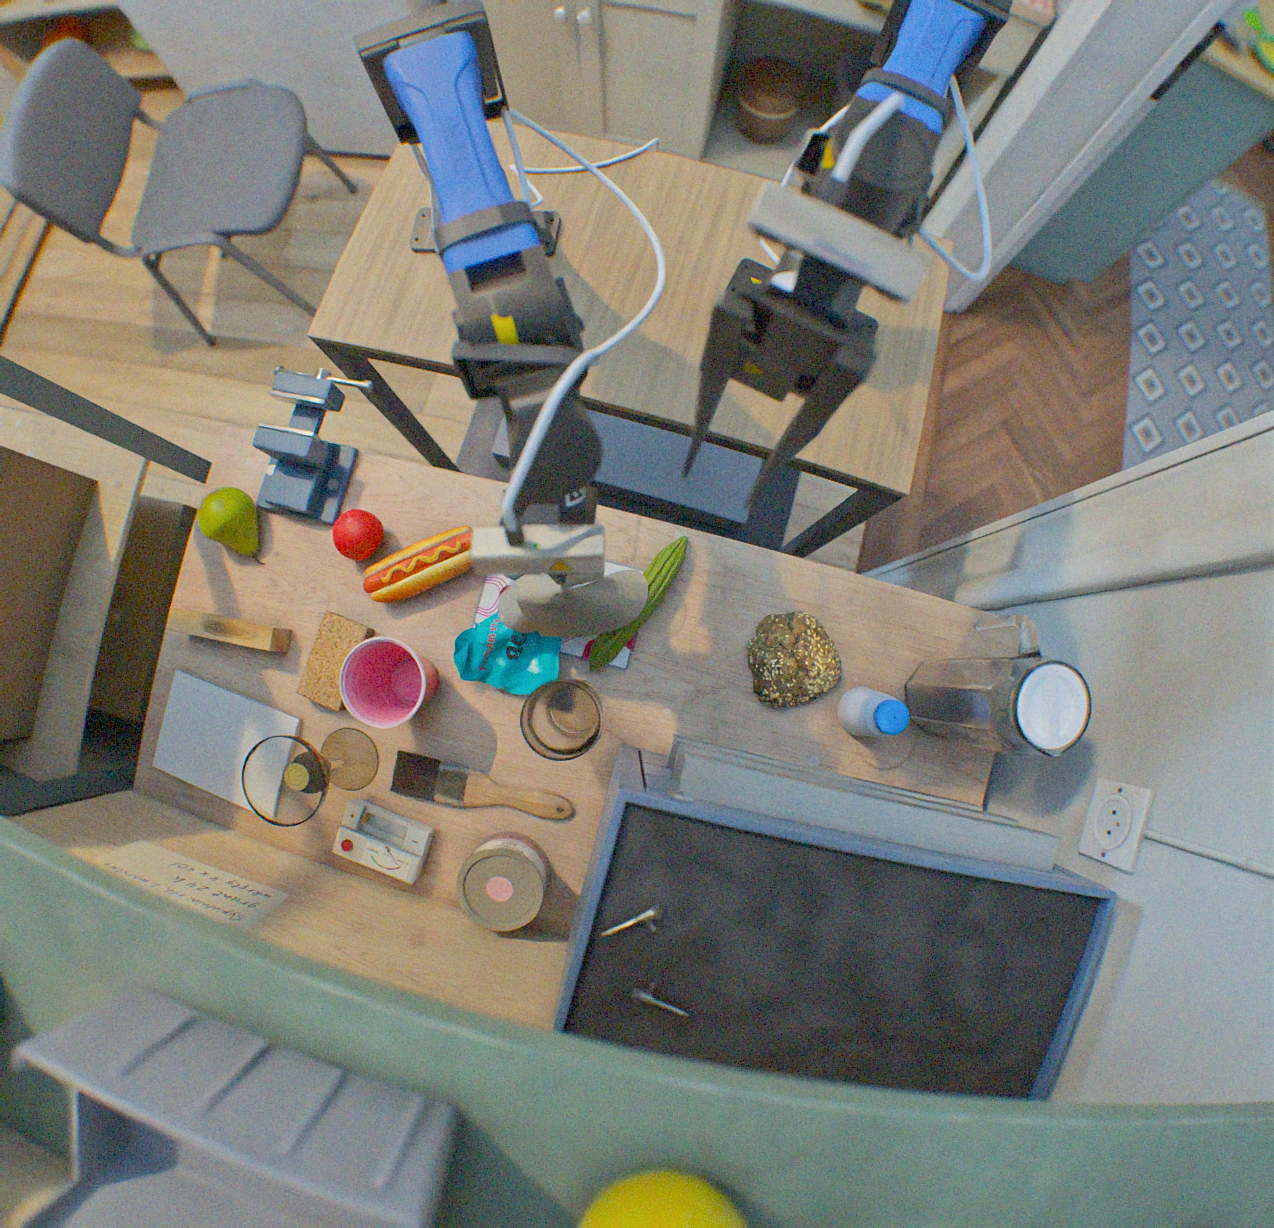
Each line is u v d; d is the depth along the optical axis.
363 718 0.677
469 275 0.411
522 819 0.784
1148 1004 0.447
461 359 0.428
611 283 0.797
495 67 0.429
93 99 1.091
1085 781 0.634
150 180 1.286
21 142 0.950
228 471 0.810
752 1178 0.242
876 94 0.361
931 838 0.528
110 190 1.208
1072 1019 0.476
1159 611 0.577
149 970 0.248
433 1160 0.204
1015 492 1.697
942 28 0.366
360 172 1.760
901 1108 0.247
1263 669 0.431
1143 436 1.701
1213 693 0.482
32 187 0.992
